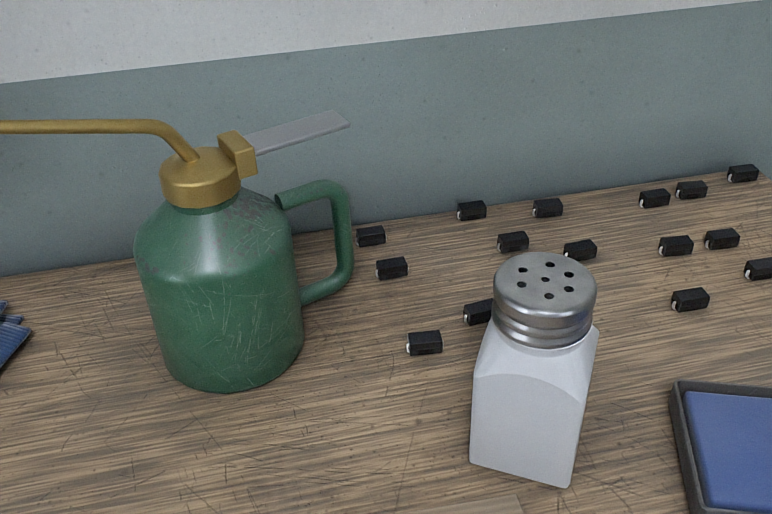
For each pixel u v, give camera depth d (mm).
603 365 384
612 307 420
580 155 507
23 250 461
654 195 494
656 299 424
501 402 306
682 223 483
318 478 334
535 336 283
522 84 466
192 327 348
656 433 348
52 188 441
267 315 357
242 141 341
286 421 361
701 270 444
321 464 340
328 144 462
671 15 460
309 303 431
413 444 347
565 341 284
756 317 409
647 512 315
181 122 434
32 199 442
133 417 366
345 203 391
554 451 311
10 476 340
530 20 442
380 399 370
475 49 446
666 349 392
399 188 492
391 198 495
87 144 430
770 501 301
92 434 358
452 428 354
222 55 416
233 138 344
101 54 402
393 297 433
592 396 367
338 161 471
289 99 440
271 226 351
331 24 419
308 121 363
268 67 426
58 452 350
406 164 482
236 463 342
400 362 390
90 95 414
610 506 317
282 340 373
